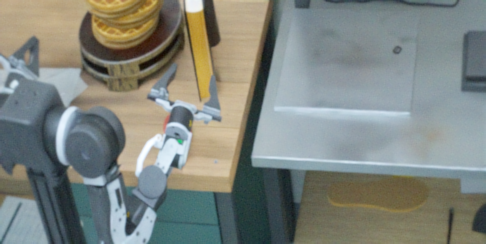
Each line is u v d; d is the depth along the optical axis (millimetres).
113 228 2296
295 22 2943
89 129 2206
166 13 2818
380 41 2850
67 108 2277
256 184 3155
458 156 2575
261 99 3185
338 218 3022
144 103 2739
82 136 2210
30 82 2304
